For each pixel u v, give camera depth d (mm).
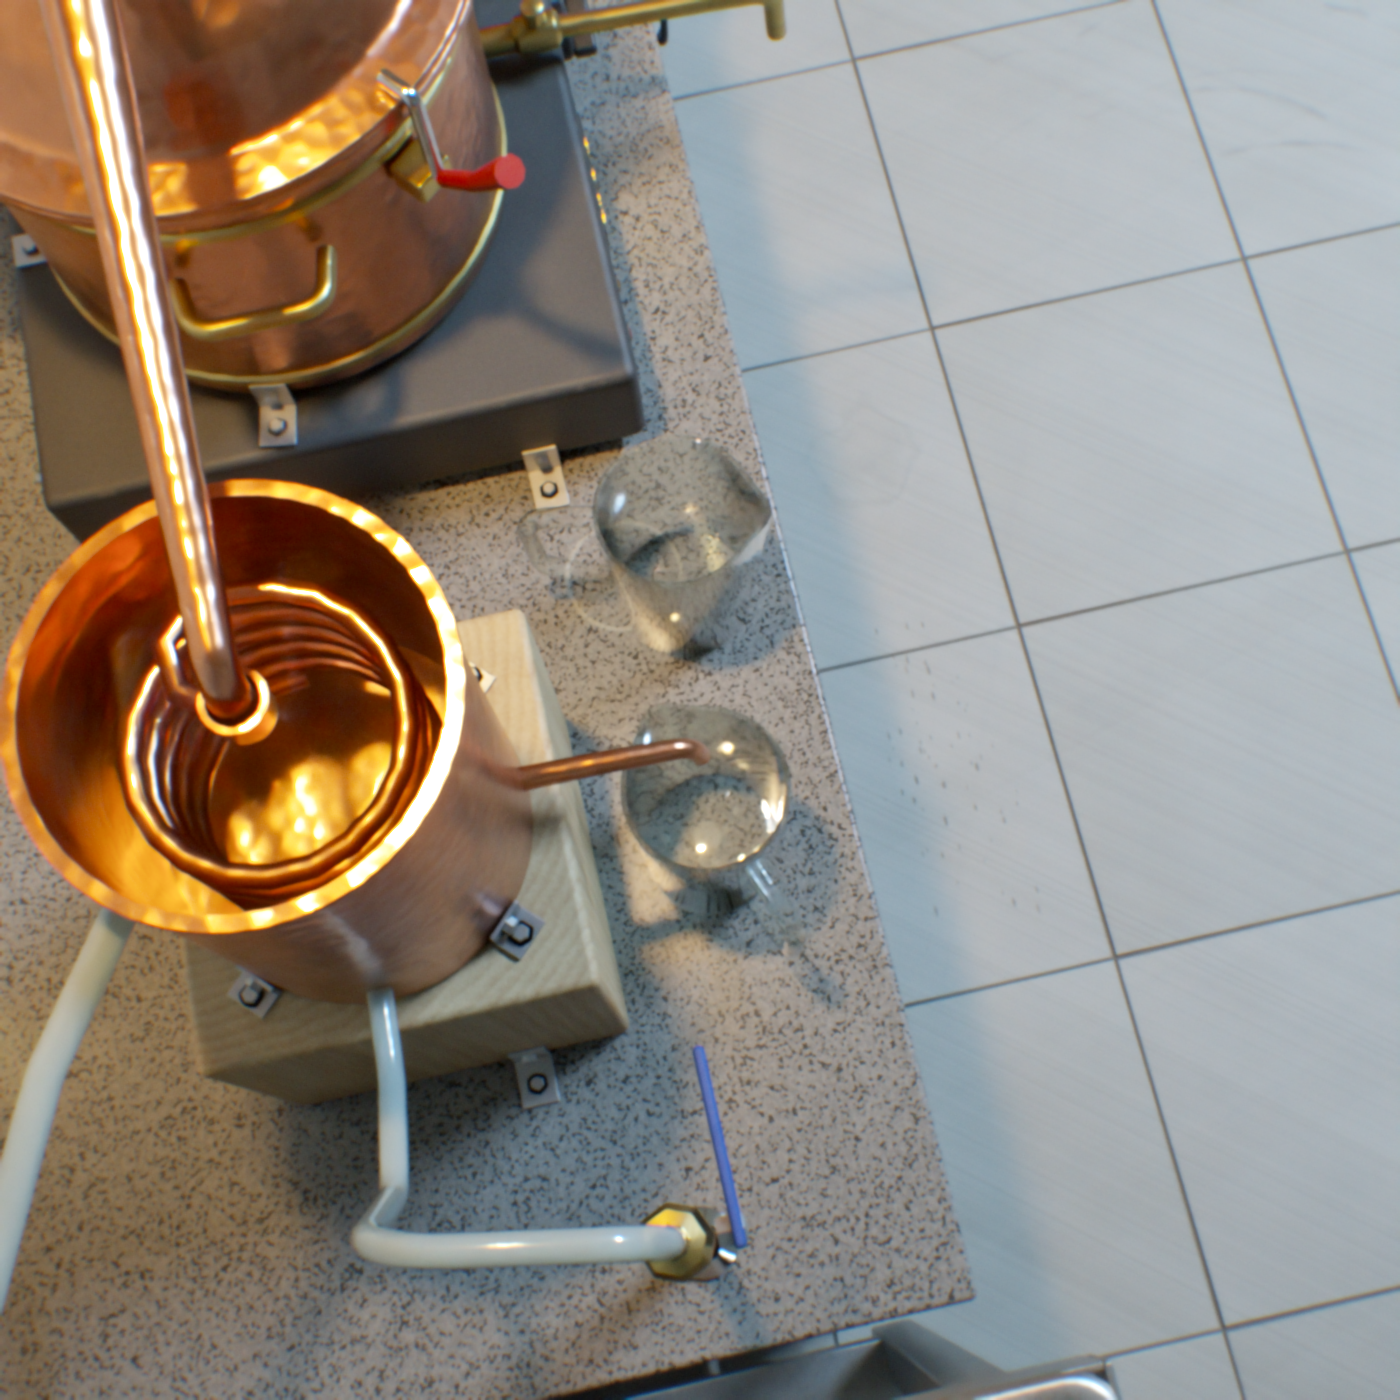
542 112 1139
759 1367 1407
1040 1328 1593
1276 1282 1595
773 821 1100
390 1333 1027
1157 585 1783
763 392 1862
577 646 1138
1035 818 1723
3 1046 1083
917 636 1780
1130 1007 1670
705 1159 1045
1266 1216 1611
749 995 1071
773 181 1932
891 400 1853
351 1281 1036
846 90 1959
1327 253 1876
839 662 1776
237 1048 876
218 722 694
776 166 1937
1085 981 1677
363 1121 1061
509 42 1123
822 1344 1599
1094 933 1689
